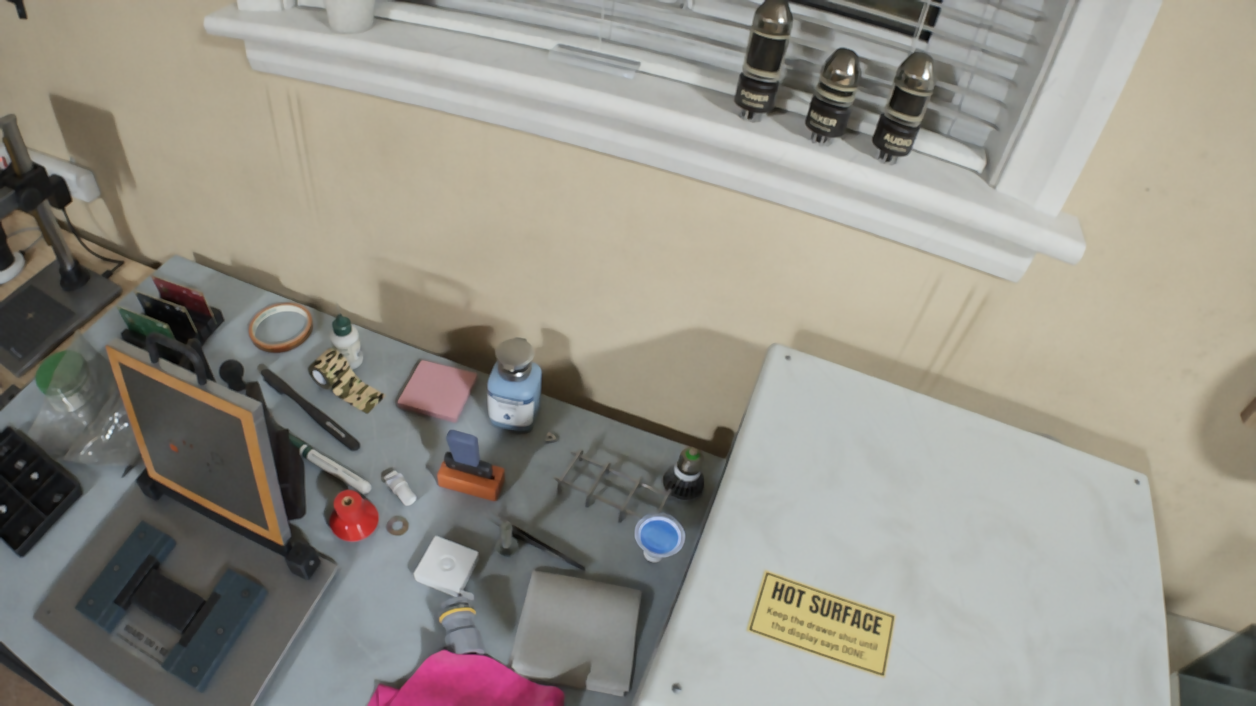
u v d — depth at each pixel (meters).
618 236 0.714
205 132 0.836
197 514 0.685
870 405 0.598
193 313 0.885
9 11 0.821
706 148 0.599
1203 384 0.558
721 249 0.679
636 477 0.804
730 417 0.829
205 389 0.543
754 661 0.428
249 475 0.585
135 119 0.873
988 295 0.600
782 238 0.646
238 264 1.002
